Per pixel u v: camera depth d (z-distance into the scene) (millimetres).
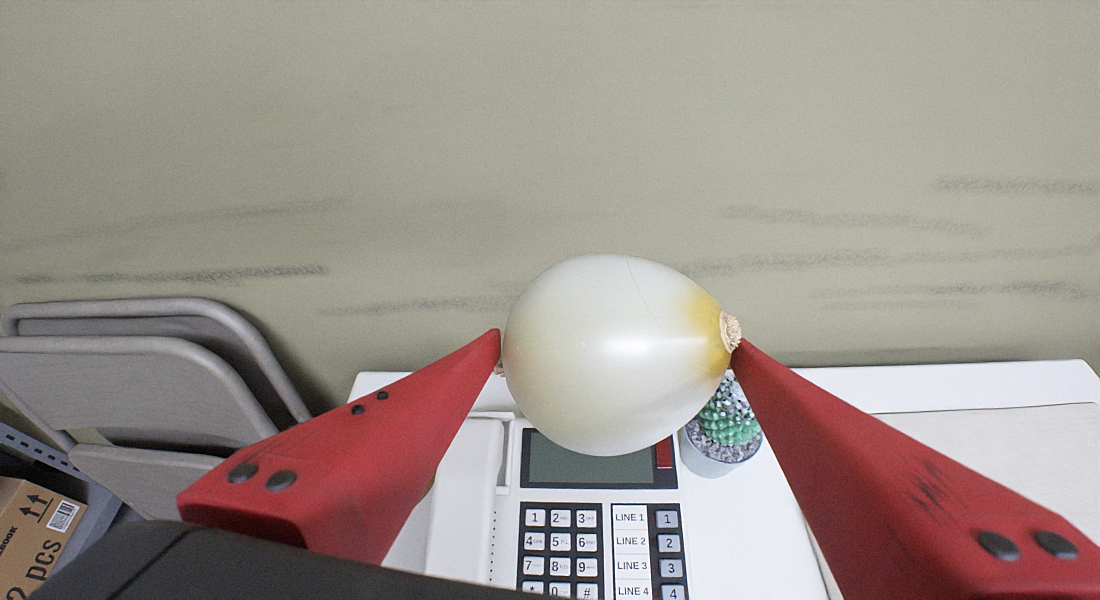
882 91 254
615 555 292
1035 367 410
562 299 126
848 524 63
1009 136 266
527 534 301
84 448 502
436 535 276
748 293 410
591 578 286
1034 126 258
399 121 291
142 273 426
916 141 278
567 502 315
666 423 123
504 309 446
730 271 389
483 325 469
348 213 356
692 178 316
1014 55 225
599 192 331
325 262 403
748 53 245
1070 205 303
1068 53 218
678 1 226
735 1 224
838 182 309
